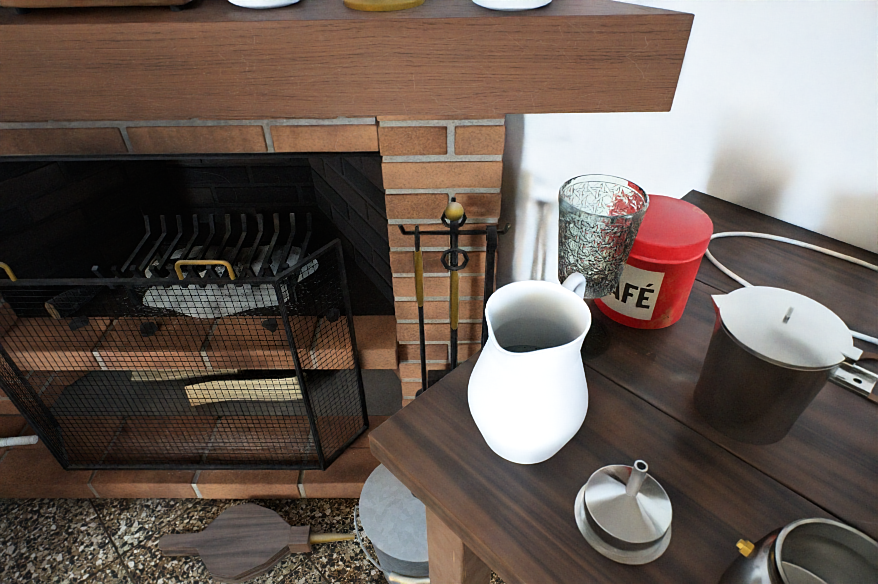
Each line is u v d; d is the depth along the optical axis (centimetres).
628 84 78.3
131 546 127.6
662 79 77.8
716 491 44.8
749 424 46.8
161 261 141.8
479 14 74.1
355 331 132.1
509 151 107.3
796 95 68.7
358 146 98.7
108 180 145.9
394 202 105.9
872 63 62.0
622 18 72.9
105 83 79.1
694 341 58.2
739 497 44.4
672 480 45.6
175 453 131.0
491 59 76.4
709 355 48.1
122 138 98.3
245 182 161.7
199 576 122.1
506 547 41.5
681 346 57.7
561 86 78.6
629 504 40.3
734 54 71.6
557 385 40.8
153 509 134.7
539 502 44.3
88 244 147.3
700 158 80.9
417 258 97.7
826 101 66.7
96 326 135.2
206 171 159.6
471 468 46.9
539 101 80.0
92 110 81.6
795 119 69.9
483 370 43.4
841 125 66.7
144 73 78.1
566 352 38.8
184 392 154.5
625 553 40.4
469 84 78.6
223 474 133.8
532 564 40.5
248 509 129.8
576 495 44.8
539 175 104.6
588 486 42.7
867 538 33.5
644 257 54.4
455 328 99.7
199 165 159.1
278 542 123.5
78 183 139.8
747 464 46.7
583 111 80.8
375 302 140.4
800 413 46.0
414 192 105.1
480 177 102.5
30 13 79.5
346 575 121.7
